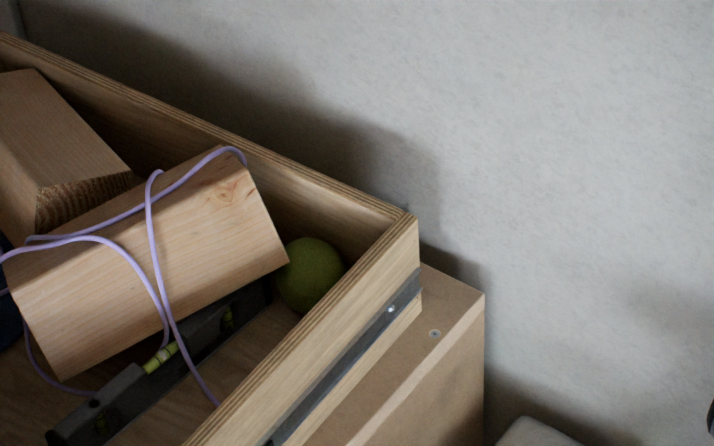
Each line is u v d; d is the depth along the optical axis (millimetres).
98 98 1187
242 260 1032
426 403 1104
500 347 1201
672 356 1054
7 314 1104
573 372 1153
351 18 1053
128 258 989
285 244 1144
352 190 1051
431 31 1003
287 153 1228
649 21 861
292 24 1106
